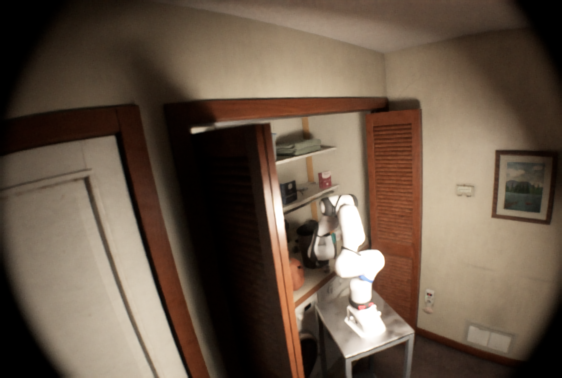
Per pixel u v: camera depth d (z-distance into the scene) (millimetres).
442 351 2011
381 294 2170
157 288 864
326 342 1945
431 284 2057
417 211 1802
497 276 1677
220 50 940
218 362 1044
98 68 670
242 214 864
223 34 942
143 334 815
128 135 736
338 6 990
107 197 726
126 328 784
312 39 1296
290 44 1190
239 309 1036
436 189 1862
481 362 1807
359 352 1142
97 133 678
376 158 1896
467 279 1837
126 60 721
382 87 1882
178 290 886
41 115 583
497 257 1655
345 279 2046
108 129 696
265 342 988
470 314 1869
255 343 1033
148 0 737
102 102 689
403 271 1996
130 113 734
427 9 1058
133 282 793
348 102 1545
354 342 1202
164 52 798
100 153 703
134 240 789
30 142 561
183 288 915
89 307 701
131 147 746
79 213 675
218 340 1024
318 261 1781
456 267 1880
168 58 810
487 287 1741
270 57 1113
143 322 820
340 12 1053
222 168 877
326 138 2445
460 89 1586
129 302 781
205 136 869
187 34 845
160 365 866
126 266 776
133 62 736
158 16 768
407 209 1853
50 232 624
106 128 692
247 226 856
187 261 920
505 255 1615
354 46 1578
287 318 880
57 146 623
